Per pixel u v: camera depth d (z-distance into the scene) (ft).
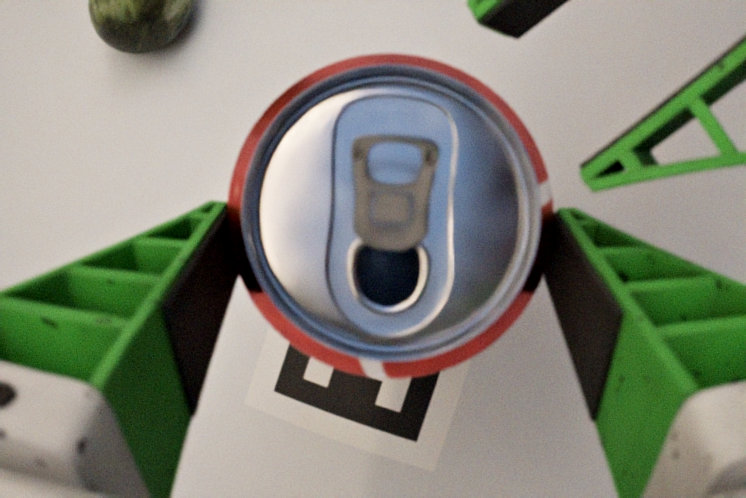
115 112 0.906
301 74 0.934
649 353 0.244
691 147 0.900
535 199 0.352
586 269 0.332
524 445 0.741
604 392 0.294
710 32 0.976
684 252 0.841
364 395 0.763
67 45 0.952
